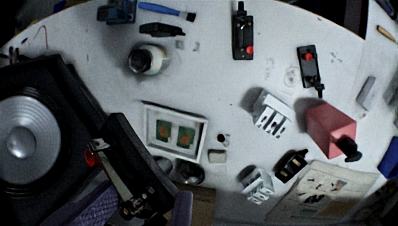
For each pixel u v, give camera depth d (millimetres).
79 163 295
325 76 301
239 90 357
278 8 261
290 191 469
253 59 321
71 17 320
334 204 480
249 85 348
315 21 253
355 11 249
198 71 353
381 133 318
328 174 415
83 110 392
